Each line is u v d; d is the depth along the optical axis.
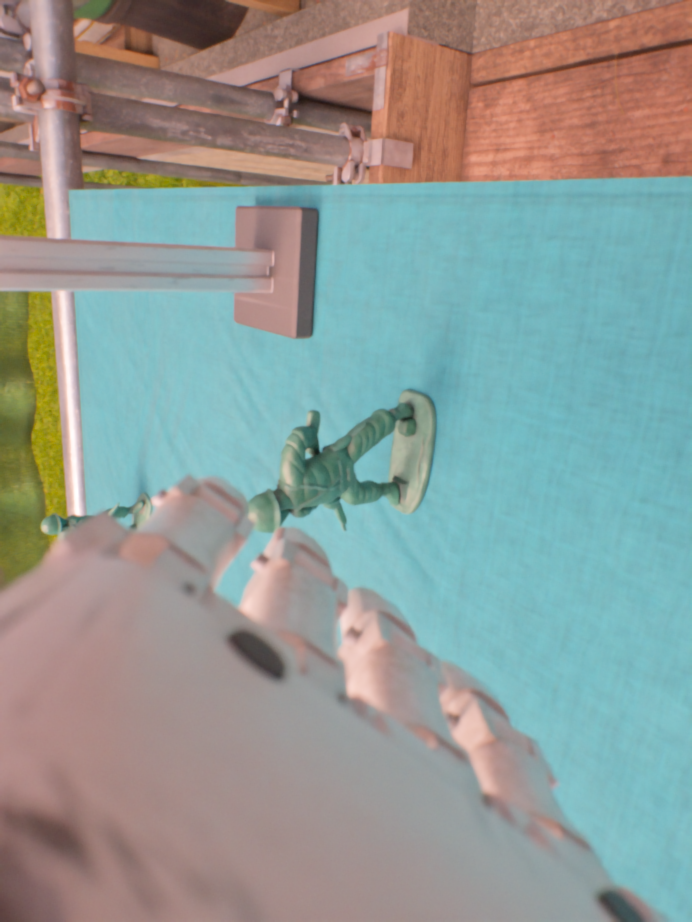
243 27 1.765
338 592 0.116
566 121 1.089
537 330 0.235
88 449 0.653
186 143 1.013
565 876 0.060
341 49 1.253
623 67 1.005
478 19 1.195
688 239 0.191
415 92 1.165
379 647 0.110
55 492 13.459
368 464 0.319
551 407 0.235
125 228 0.506
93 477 0.653
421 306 0.277
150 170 2.493
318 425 0.263
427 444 0.280
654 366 0.204
